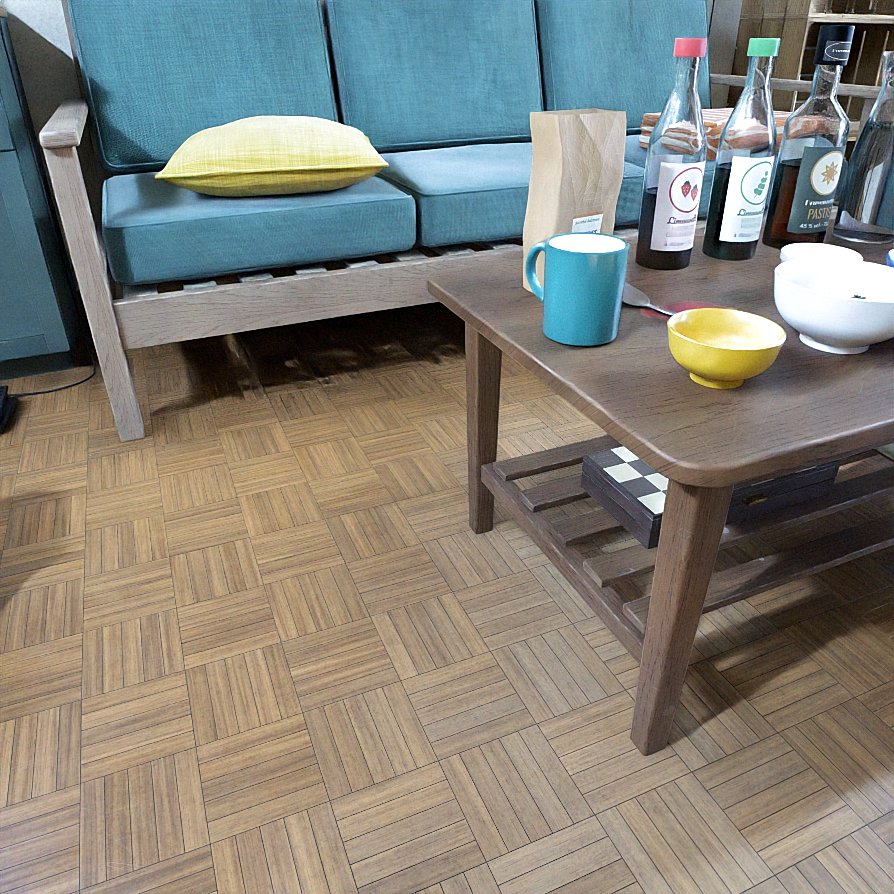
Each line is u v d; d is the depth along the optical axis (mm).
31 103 1738
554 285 699
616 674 863
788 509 914
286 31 1706
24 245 1480
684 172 872
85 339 1726
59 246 1655
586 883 649
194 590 1004
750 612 950
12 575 1035
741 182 922
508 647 904
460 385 1570
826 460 649
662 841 682
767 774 741
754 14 2312
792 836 682
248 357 1723
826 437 554
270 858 673
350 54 1776
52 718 814
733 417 583
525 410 1464
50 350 1596
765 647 896
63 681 862
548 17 1955
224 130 1355
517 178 1525
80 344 1815
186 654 900
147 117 1636
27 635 929
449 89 1887
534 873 658
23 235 1471
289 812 714
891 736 777
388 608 968
